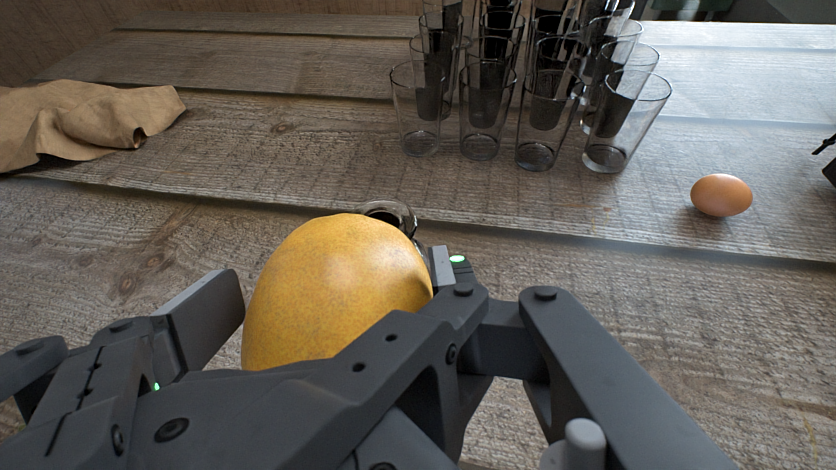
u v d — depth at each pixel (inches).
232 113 23.10
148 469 2.04
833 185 16.26
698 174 17.58
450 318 3.15
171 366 4.01
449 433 2.93
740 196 14.57
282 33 30.84
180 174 19.44
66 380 2.56
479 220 16.36
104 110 20.64
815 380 11.44
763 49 25.16
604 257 14.77
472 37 28.58
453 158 19.22
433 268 4.38
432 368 2.70
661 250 14.86
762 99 21.34
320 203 17.53
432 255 4.82
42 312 14.36
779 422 10.75
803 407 10.97
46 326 13.95
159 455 2.13
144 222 17.27
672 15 105.60
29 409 3.41
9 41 53.89
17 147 21.24
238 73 26.55
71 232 17.08
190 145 21.09
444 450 2.87
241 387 2.64
